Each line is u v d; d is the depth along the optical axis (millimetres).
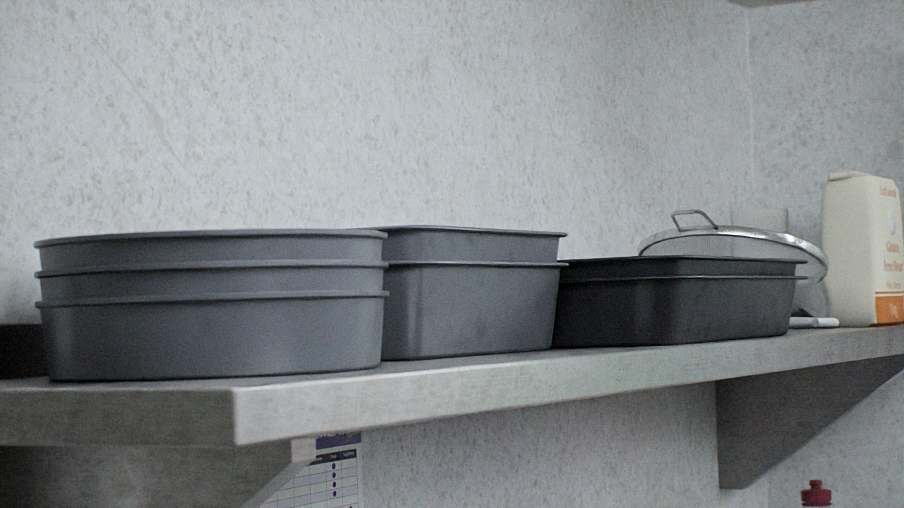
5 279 1082
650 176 2001
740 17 2296
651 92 2015
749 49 2313
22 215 1098
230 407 824
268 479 920
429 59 1563
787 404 2103
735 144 2256
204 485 941
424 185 1544
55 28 1133
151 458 959
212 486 938
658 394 1991
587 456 1816
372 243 1001
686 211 1709
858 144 2238
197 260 929
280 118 1353
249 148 1315
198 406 833
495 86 1673
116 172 1179
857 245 1928
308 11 1394
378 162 1478
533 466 1705
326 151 1408
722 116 2218
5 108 1089
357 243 982
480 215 1634
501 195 1673
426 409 979
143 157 1205
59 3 1137
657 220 2013
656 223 2010
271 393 849
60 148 1132
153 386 854
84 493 983
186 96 1250
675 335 1356
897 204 1997
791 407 2100
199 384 860
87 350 948
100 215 1163
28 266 1100
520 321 1291
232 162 1295
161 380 935
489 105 1660
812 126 2269
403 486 1488
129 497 967
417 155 1536
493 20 1676
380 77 1487
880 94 2225
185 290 928
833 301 1943
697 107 2142
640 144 1979
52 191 1123
